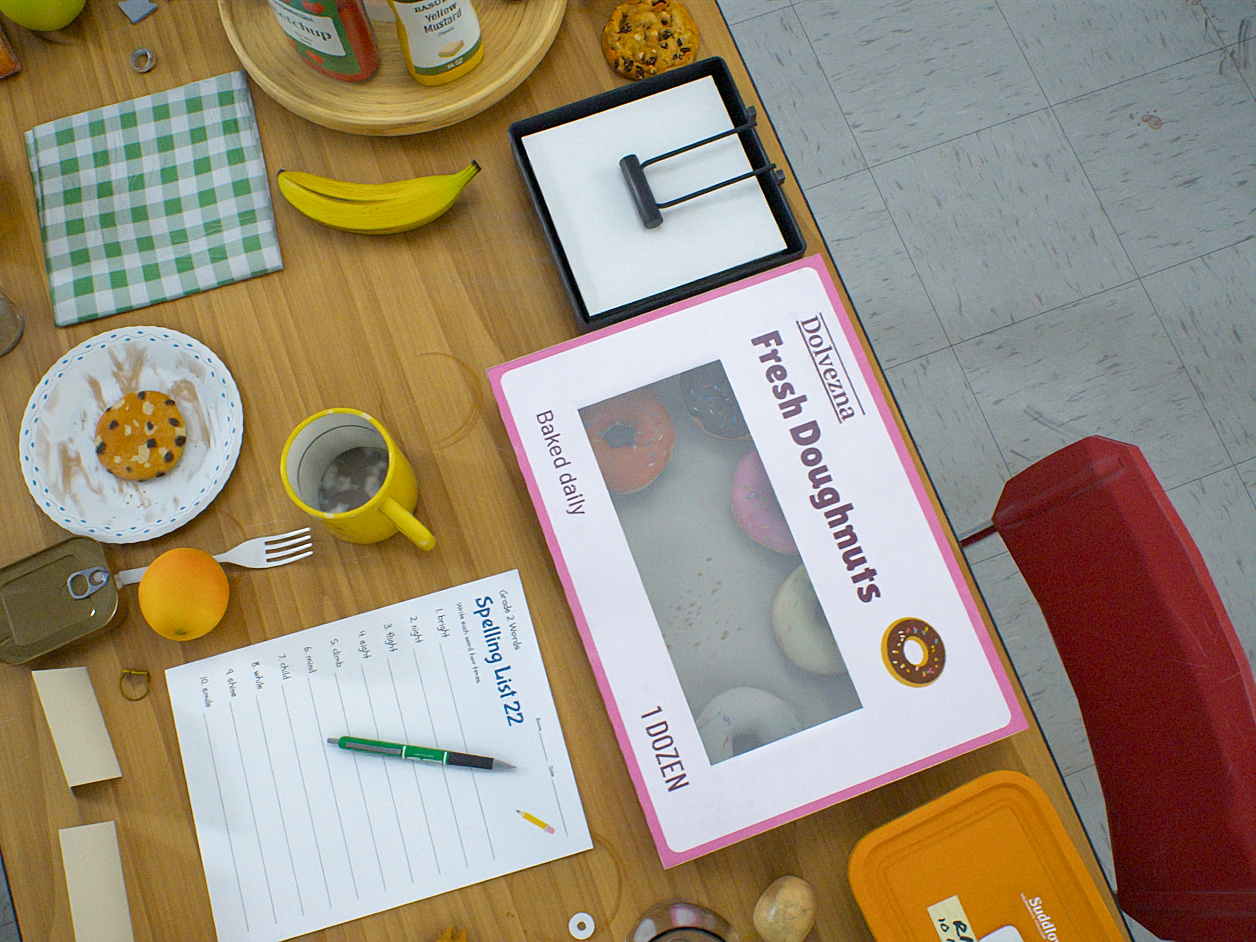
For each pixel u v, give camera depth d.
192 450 0.964
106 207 1.014
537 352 0.910
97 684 0.919
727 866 0.881
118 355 0.977
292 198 0.992
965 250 1.799
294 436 0.865
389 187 0.986
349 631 0.925
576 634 0.924
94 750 0.890
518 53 1.014
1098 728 1.013
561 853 0.882
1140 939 1.556
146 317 0.993
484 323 0.988
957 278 1.788
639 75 1.033
